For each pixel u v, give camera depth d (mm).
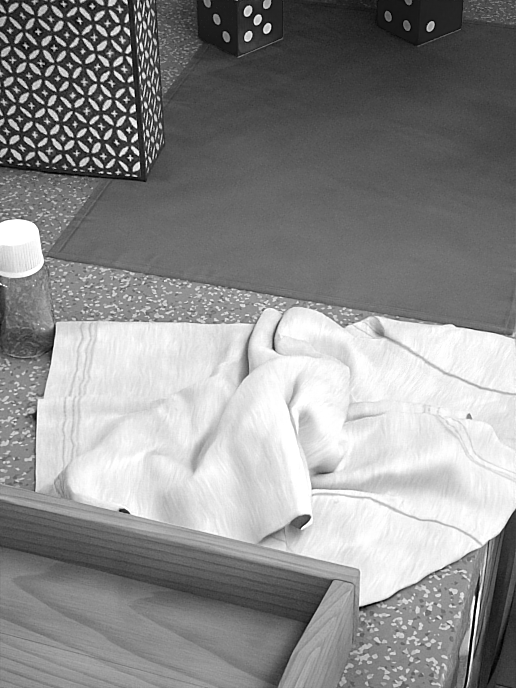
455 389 909
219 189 1095
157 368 928
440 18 1271
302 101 1198
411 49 1267
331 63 1249
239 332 944
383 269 1012
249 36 1256
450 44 1273
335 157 1129
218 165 1122
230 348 928
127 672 731
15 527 786
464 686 1295
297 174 1110
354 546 803
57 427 885
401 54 1260
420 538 805
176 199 1085
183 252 1031
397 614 770
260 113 1183
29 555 794
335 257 1024
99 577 781
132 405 888
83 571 784
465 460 832
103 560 778
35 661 737
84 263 1024
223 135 1157
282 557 741
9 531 790
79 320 972
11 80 1076
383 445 843
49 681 727
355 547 803
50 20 1041
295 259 1023
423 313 972
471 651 1280
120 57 1046
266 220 1062
